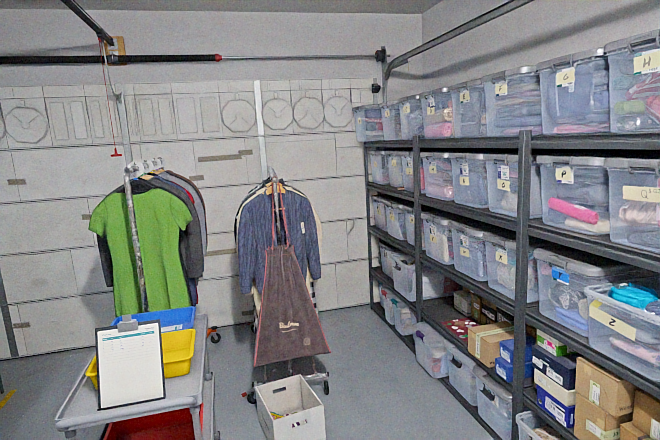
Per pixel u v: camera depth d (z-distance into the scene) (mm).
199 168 4143
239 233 2862
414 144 3256
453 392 3066
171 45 3947
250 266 2910
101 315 4153
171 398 1612
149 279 2647
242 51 4106
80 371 3737
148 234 2598
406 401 3052
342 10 4188
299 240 3025
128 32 3845
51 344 4087
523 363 2264
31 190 3826
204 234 3424
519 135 2109
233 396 3234
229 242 4338
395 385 3255
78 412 1606
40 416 3125
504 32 3254
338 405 3051
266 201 2901
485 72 3531
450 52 4014
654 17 2154
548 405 2113
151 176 2894
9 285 3911
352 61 4380
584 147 1747
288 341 2909
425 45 3505
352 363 3608
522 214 2151
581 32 2583
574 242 1846
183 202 2636
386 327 4249
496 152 2516
